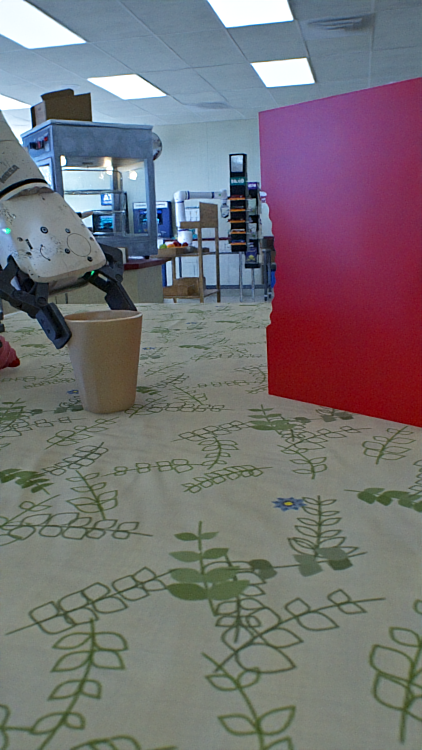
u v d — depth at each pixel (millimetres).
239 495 449
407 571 343
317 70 6971
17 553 377
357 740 232
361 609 311
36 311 647
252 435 579
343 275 615
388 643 285
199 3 4796
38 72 6650
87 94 3611
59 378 837
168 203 10228
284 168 643
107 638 295
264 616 308
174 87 7555
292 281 663
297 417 629
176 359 935
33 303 641
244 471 493
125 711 250
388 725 238
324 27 5384
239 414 646
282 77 7225
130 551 375
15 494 464
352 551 366
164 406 685
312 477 477
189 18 5126
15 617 314
